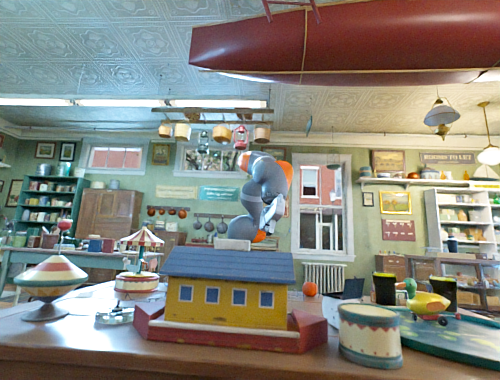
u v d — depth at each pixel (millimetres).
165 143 5569
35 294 654
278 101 4138
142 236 1090
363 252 4795
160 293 1037
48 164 5358
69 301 837
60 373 549
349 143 5270
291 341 540
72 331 590
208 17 2622
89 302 838
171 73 3563
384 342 500
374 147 5225
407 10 1859
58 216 4988
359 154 5220
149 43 3020
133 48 3114
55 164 5642
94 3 2529
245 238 1582
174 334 559
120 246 2820
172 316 586
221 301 587
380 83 2403
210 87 3852
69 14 2675
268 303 578
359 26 1911
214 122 3757
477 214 4561
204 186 5286
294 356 524
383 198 4980
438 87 3545
